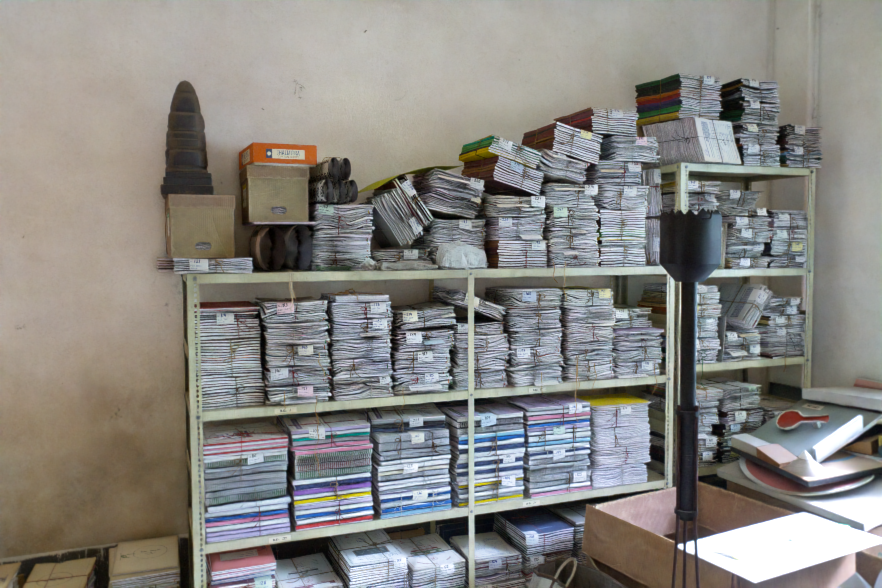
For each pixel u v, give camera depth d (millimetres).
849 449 3336
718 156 3511
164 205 3143
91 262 3054
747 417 3704
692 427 1878
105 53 3033
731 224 3596
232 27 3205
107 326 3088
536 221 3284
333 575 3067
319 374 2925
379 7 3431
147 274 3133
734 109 3652
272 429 2999
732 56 4165
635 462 3470
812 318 4116
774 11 4230
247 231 3270
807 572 2705
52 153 2983
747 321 3654
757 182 4275
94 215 3049
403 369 3057
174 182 2862
